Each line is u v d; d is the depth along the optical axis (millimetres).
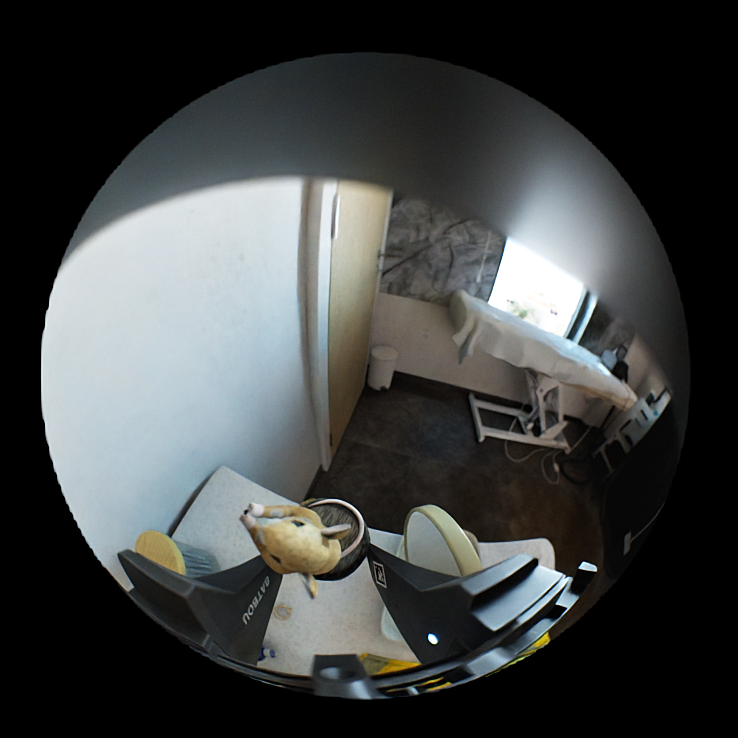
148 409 131
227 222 165
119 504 66
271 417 416
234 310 241
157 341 134
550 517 691
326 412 729
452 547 77
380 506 848
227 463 282
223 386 255
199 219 126
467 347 727
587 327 938
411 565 54
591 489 754
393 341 1582
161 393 149
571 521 610
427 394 1620
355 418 1322
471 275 1110
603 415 1182
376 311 1470
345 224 431
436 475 1012
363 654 60
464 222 919
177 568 60
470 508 834
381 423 1310
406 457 1105
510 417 1467
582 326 982
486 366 1469
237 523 179
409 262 1183
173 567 58
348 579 150
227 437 278
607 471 836
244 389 308
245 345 286
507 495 878
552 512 715
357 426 1266
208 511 178
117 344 85
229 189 138
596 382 596
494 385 1544
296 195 258
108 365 77
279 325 368
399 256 1176
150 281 104
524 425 1324
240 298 245
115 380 87
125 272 71
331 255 424
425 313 1376
